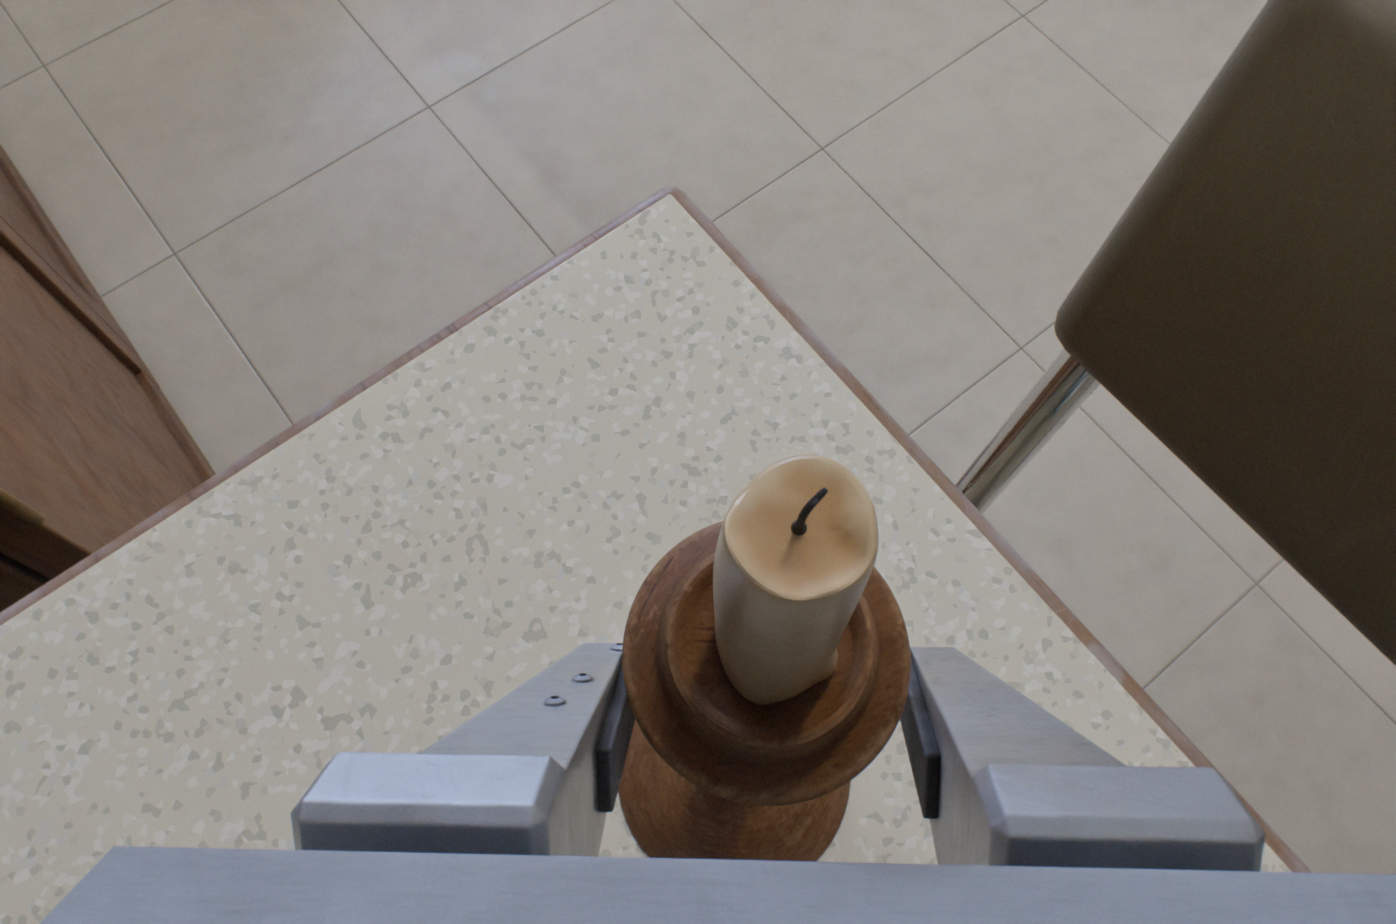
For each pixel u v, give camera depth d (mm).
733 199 1234
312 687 284
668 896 93
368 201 1224
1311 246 303
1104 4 1357
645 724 149
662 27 1330
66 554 463
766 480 106
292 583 294
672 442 312
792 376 321
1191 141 317
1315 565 365
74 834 269
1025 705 143
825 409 317
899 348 1163
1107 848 103
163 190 1225
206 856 99
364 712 281
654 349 324
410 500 304
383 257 1196
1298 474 350
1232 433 362
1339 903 91
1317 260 304
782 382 320
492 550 299
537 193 1232
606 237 339
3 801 271
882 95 1295
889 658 152
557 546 300
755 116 1280
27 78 1283
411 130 1263
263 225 1209
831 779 146
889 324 1174
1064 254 1213
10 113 1263
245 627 289
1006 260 1208
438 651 288
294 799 273
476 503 304
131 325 1158
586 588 295
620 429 314
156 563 296
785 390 319
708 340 325
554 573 297
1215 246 328
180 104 1272
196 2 1333
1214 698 1024
